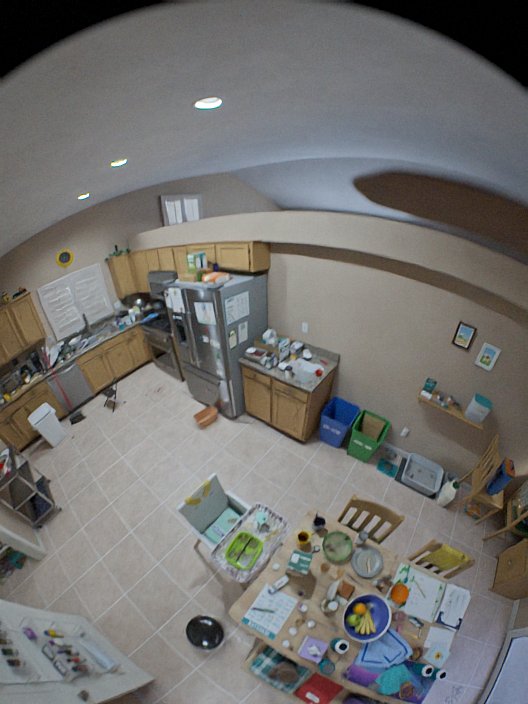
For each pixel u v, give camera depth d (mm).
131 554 1894
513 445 1520
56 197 1102
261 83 383
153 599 1593
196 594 1662
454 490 1910
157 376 4056
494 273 951
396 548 1842
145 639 1301
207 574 1803
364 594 991
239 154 2087
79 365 3197
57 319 2958
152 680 993
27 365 2817
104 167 1025
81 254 2772
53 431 2799
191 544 2013
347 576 1166
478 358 1467
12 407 2410
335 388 2771
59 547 1822
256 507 1521
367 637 828
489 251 889
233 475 2582
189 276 2222
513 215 76
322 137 1384
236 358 2620
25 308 2260
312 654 754
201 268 2280
